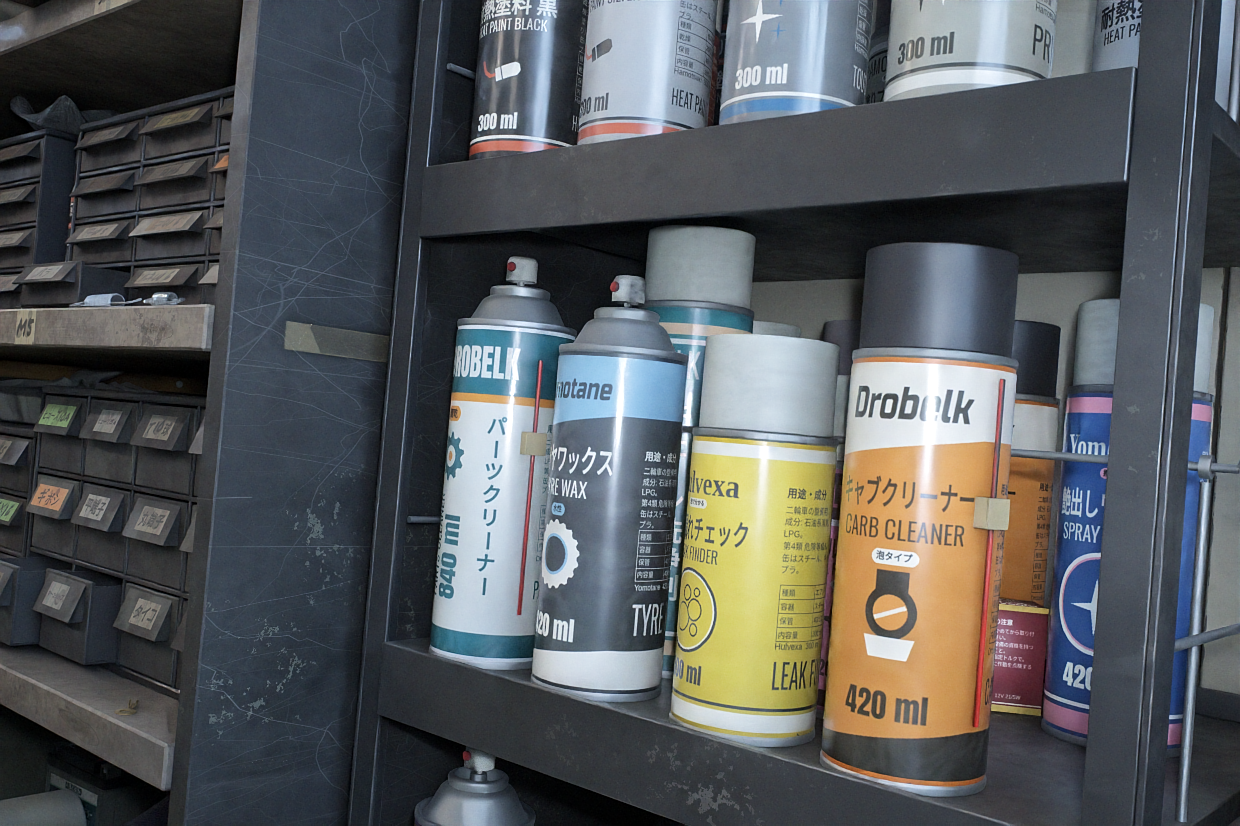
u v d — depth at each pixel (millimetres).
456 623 611
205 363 811
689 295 629
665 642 622
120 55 808
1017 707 606
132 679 739
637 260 850
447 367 718
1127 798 380
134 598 743
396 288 654
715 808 484
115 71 848
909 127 448
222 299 612
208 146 746
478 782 623
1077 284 719
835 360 516
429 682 609
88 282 784
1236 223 546
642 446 559
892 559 449
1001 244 644
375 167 670
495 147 618
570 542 561
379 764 661
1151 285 387
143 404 758
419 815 622
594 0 579
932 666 443
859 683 454
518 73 615
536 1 616
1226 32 547
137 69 838
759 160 493
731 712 496
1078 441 562
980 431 447
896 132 451
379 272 676
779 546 497
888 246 463
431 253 704
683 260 631
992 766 495
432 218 634
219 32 740
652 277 644
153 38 763
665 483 568
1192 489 542
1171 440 380
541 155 581
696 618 509
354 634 675
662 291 636
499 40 621
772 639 496
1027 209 553
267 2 612
